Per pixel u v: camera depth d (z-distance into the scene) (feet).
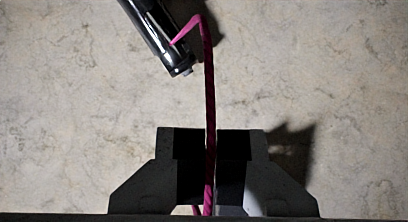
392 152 2.215
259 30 2.160
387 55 2.193
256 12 2.156
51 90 2.128
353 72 2.189
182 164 0.673
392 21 2.187
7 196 2.141
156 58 2.144
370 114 2.202
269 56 2.168
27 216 0.563
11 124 2.127
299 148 2.194
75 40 2.123
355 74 2.190
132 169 2.162
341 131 2.199
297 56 2.174
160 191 0.657
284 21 2.164
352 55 2.186
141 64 2.142
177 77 2.152
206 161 0.710
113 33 2.130
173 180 0.675
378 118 2.205
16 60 2.115
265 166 0.663
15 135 2.130
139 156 2.160
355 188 2.215
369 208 2.222
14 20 2.107
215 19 2.148
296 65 2.175
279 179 0.646
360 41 2.184
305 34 2.171
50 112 2.133
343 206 2.216
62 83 2.129
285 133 2.187
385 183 2.220
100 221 0.560
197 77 2.157
